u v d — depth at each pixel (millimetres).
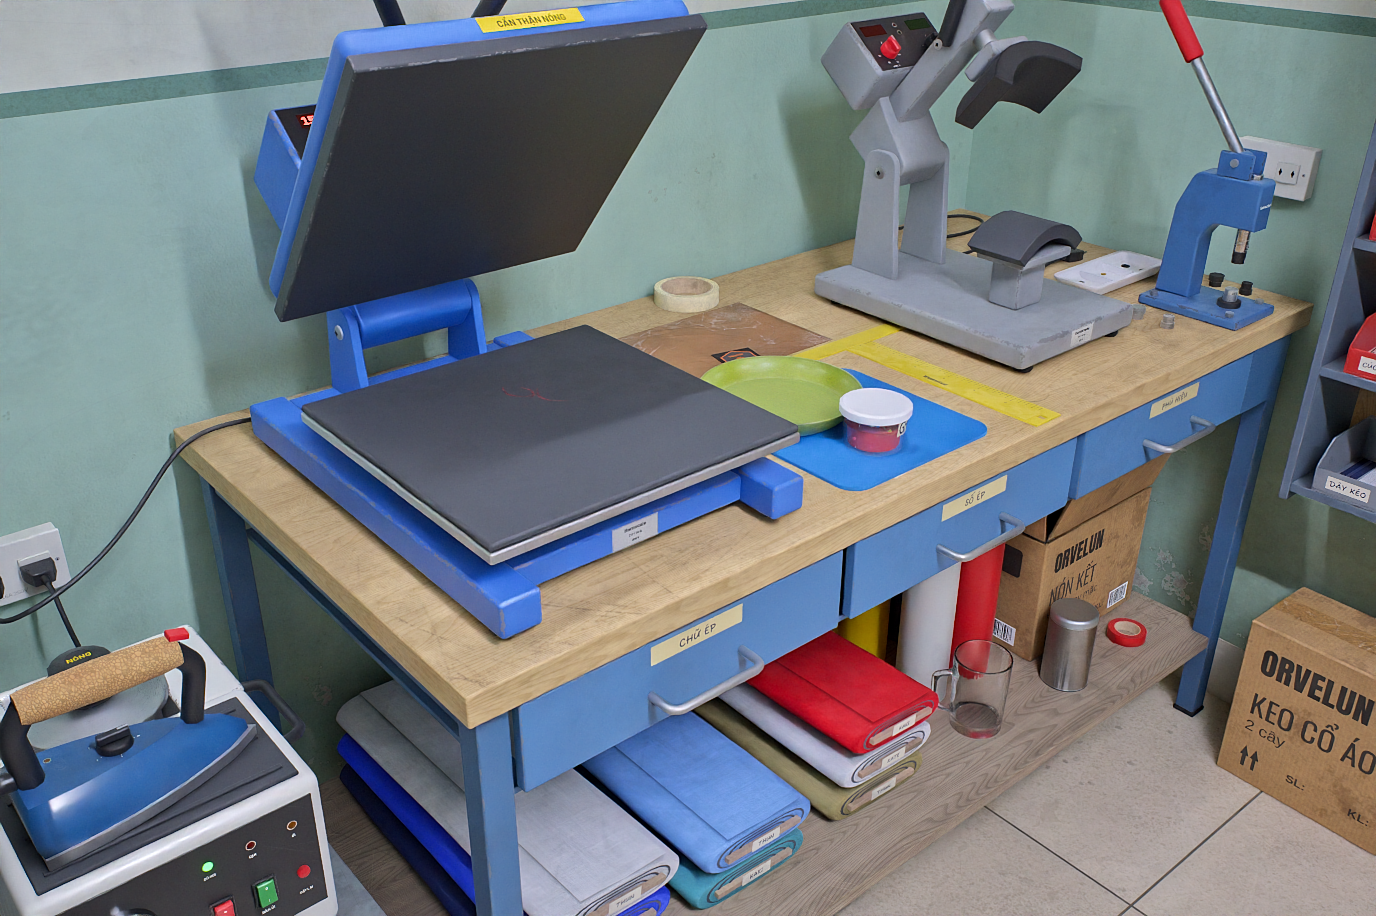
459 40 1090
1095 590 2186
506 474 1206
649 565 1259
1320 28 1848
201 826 1134
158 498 1576
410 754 1687
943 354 1749
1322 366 1814
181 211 1468
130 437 1525
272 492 1391
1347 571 2059
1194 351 1759
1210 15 1964
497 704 1098
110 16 1349
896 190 1836
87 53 1348
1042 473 1585
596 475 1204
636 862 1525
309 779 1191
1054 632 2026
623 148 1364
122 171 1411
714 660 1284
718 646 1280
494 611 1119
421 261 1354
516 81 1147
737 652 1305
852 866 1715
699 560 1268
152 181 1436
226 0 1419
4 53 1299
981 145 2361
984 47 1672
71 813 1077
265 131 1398
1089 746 2196
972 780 1867
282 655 1779
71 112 1357
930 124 1872
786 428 1298
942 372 1684
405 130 1125
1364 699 1907
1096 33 2118
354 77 1025
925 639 1961
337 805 1818
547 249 1487
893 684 1833
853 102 1814
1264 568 2170
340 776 1827
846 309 1905
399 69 1044
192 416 1566
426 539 1206
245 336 1573
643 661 1212
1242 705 2078
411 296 1487
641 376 1415
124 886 1095
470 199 1291
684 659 1252
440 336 1759
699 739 1798
